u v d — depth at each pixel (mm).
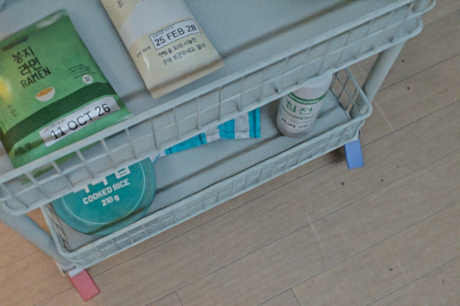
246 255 969
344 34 617
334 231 985
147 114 491
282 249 973
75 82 557
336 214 995
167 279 954
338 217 993
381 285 957
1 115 548
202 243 974
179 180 868
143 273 956
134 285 950
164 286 950
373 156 1030
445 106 1064
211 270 960
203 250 970
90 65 574
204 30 615
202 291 949
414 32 617
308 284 956
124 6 587
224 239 977
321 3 629
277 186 1009
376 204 1002
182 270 959
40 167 548
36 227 690
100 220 805
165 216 850
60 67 561
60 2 623
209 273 958
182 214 852
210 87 500
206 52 588
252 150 886
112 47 606
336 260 969
